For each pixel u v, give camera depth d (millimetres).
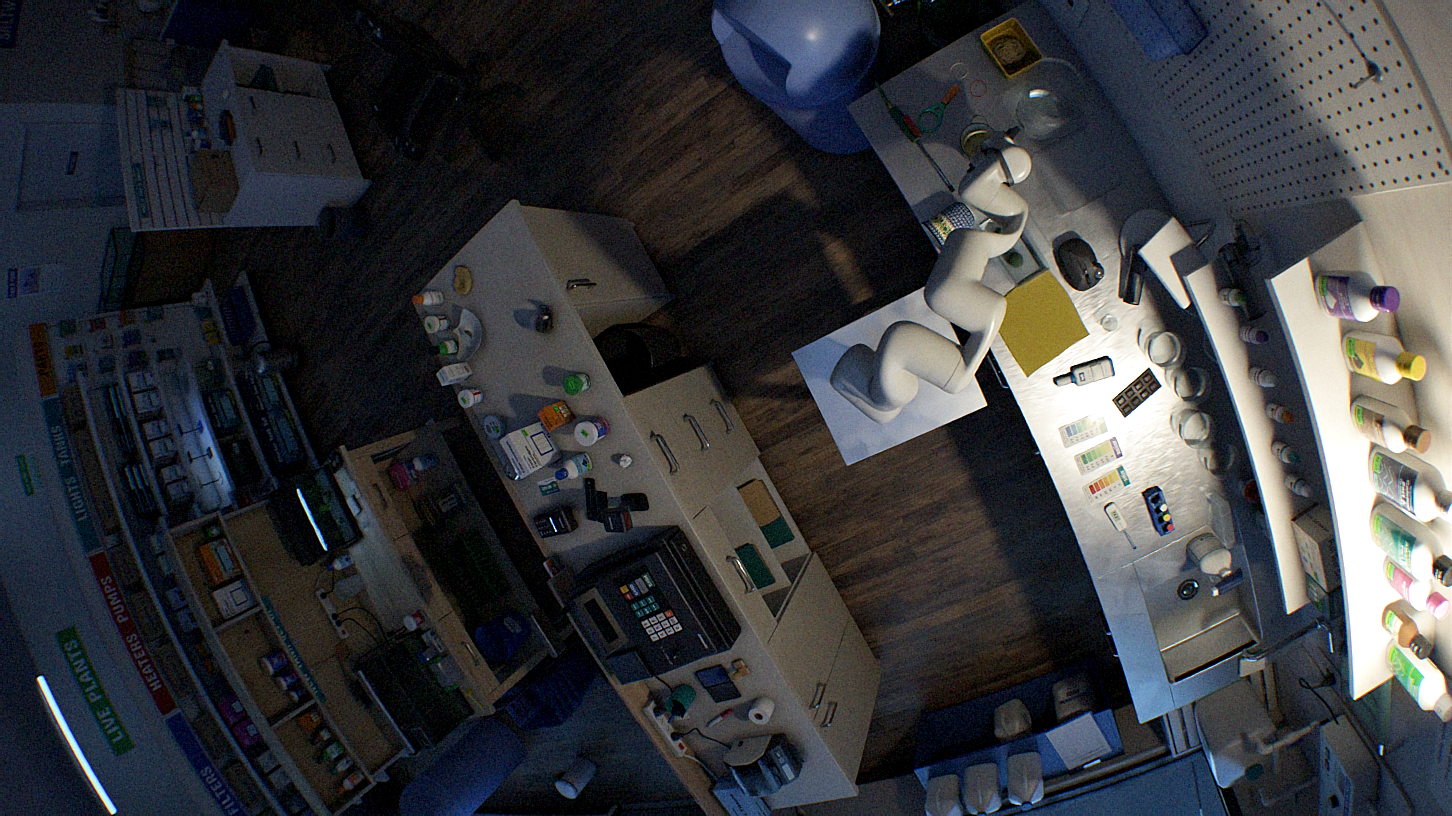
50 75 1951
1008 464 2253
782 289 2452
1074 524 1379
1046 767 1995
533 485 1998
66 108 2109
